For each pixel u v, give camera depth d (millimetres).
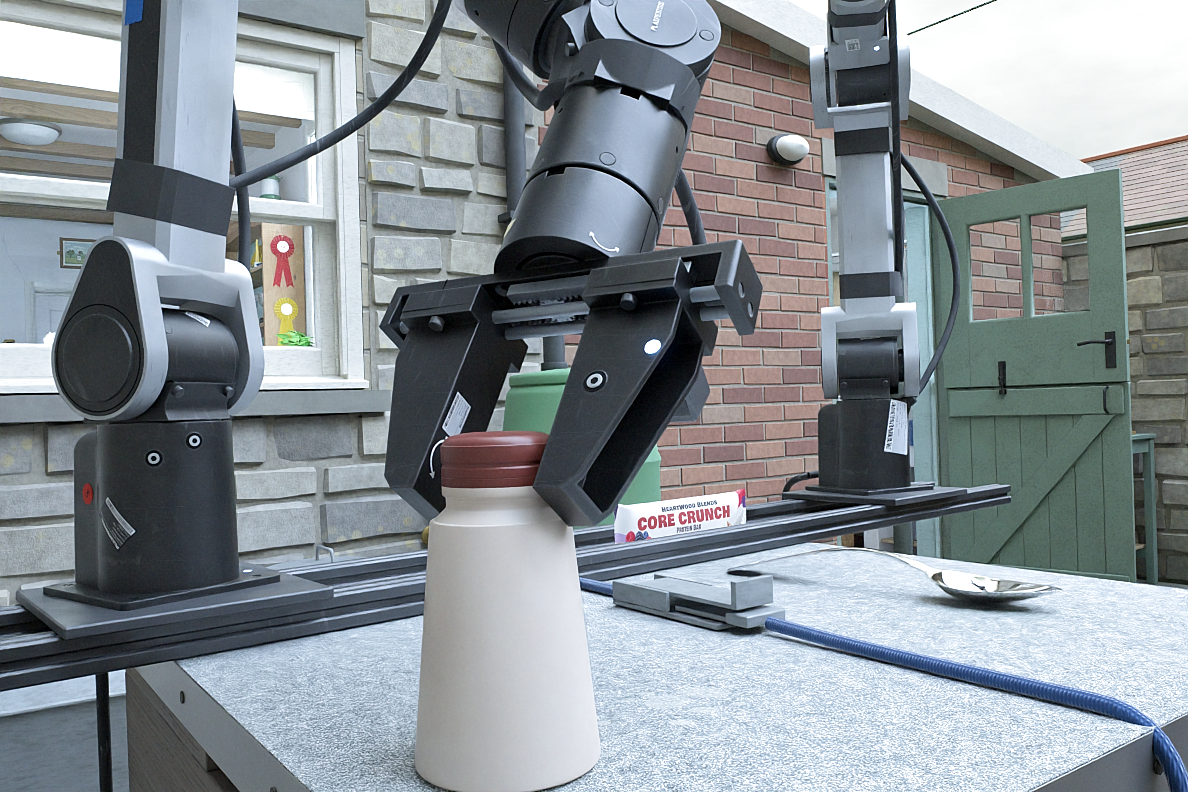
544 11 409
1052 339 4126
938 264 4545
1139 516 4856
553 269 347
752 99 3806
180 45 478
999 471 4319
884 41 845
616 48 380
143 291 460
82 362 466
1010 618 490
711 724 344
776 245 3859
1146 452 4723
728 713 356
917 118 4428
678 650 450
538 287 347
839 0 758
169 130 478
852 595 563
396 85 600
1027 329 4201
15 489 2289
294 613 495
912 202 4483
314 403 2693
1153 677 380
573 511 296
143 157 479
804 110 3976
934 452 4573
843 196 936
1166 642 432
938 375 4560
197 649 462
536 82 3210
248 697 394
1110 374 3962
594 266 338
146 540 472
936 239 4551
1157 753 321
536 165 369
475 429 344
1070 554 4106
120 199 483
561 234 336
